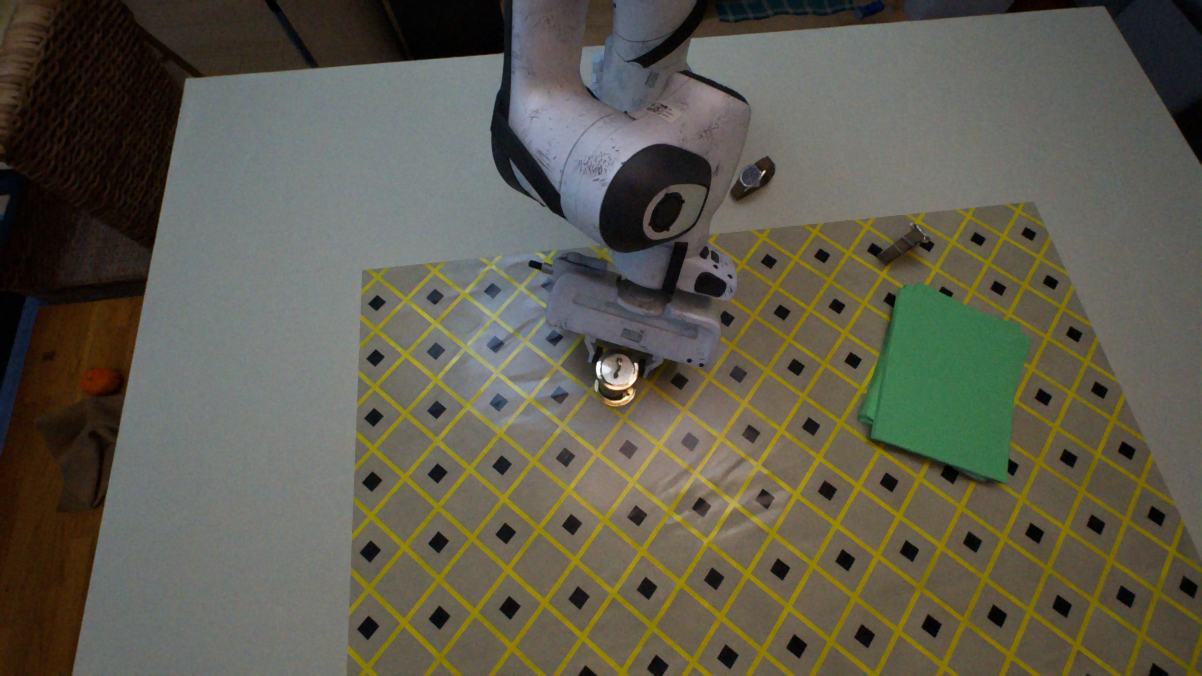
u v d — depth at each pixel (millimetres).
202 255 689
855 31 846
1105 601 566
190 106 771
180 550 568
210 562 564
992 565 576
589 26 1975
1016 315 679
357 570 563
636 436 617
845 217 726
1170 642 553
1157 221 732
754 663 540
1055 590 569
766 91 800
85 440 937
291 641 540
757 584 565
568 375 641
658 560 572
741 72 812
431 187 731
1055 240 719
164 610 548
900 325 641
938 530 587
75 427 968
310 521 580
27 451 977
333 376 636
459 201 724
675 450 612
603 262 485
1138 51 1324
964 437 596
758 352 655
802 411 631
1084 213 735
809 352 657
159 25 1940
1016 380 629
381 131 762
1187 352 666
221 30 1937
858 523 588
